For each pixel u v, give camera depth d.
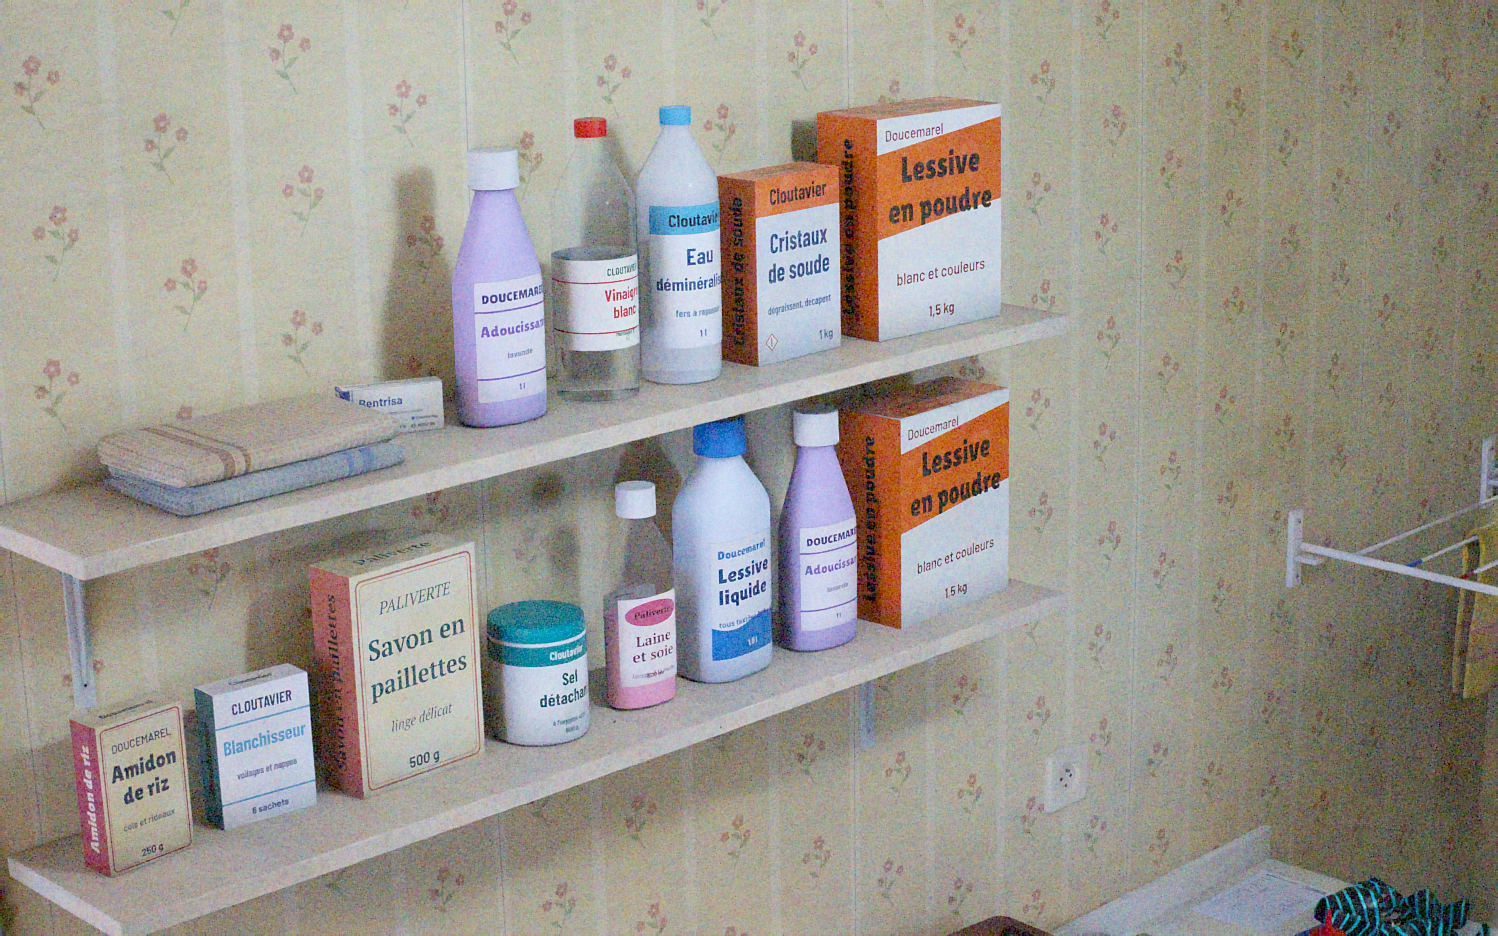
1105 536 3.384
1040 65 3.134
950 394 2.944
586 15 2.629
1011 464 3.223
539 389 2.503
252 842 2.348
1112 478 3.373
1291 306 3.597
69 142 2.241
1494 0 3.859
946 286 2.860
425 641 2.469
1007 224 3.140
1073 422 3.296
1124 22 3.233
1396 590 3.931
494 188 2.433
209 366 2.388
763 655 2.773
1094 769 3.458
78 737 2.252
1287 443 3.647
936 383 2.996
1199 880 3.658
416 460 2.371
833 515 2.807
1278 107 3.497
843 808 3.116
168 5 2.287
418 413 2.468
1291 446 3.656
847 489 2.832
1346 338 3.710
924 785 3.215
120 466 2.262
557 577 2.735
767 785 3.016
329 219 2.454
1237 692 3.668
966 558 2.966
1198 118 3.373
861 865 3.158
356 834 2.366
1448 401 3.947
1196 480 3.506
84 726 2.242
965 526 2.955
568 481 2.722
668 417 2.527
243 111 2.364
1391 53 3.675
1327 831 3.915
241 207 2.382
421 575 2.452
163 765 2.296
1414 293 3.823
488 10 2.541
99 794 2.250
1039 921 3.434
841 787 3.107
